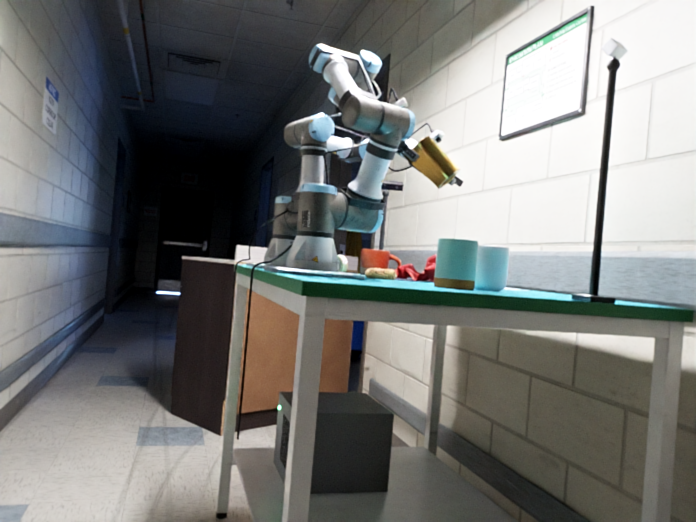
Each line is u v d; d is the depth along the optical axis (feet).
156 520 6.579
